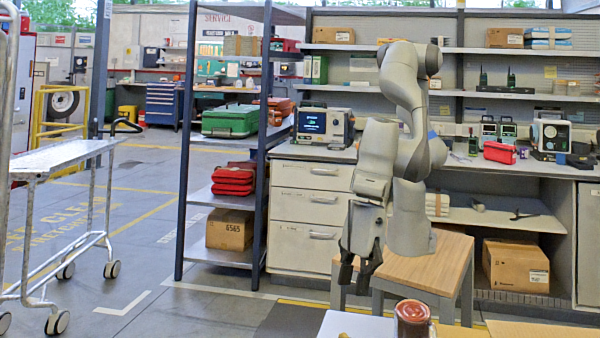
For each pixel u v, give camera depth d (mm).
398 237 1264
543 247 2735
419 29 3112
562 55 2826
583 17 2905
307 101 2776
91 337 2011
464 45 3050
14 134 4675
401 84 1050
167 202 3888
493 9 7226
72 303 2278
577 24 2928
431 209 2457
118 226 3314
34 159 2107
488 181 2917
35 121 4285
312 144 2693
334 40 2965
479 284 2349
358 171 849
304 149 2573
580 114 2892
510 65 2988
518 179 2885
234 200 2621
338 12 3202
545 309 2271
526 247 2432
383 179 832
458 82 3003
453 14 3055
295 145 2685
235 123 2675
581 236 2207
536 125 2540
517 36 2764
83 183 4381
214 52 8039
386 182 824
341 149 2569
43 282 2036
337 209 2432
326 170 2416
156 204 3829
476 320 2239
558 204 2466
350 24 3202
